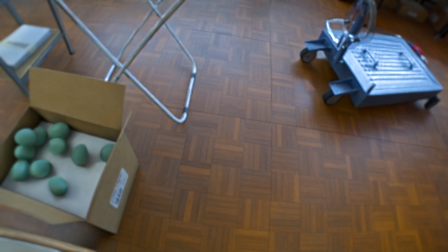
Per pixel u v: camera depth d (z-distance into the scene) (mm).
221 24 1521
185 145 1000
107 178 637
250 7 1705
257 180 956
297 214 893
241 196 909
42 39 986
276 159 1022
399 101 1242
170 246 764
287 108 1191
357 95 1148
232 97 1180
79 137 759
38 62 934
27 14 1398
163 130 1025
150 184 883
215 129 1065
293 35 1569
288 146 1067
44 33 995
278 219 874
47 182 646
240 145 1037
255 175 967
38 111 714
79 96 676
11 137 629
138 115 1048
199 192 896
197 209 857
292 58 1421
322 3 1973
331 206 927
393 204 957
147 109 1073
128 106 1067
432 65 1770
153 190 871
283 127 1122
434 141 1228
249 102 1177
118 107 680
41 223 708
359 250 823
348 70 1191
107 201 653
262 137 1075
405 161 1108
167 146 985
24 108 965
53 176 662
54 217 437
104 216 639
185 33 1420
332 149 1089
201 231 812
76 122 719
